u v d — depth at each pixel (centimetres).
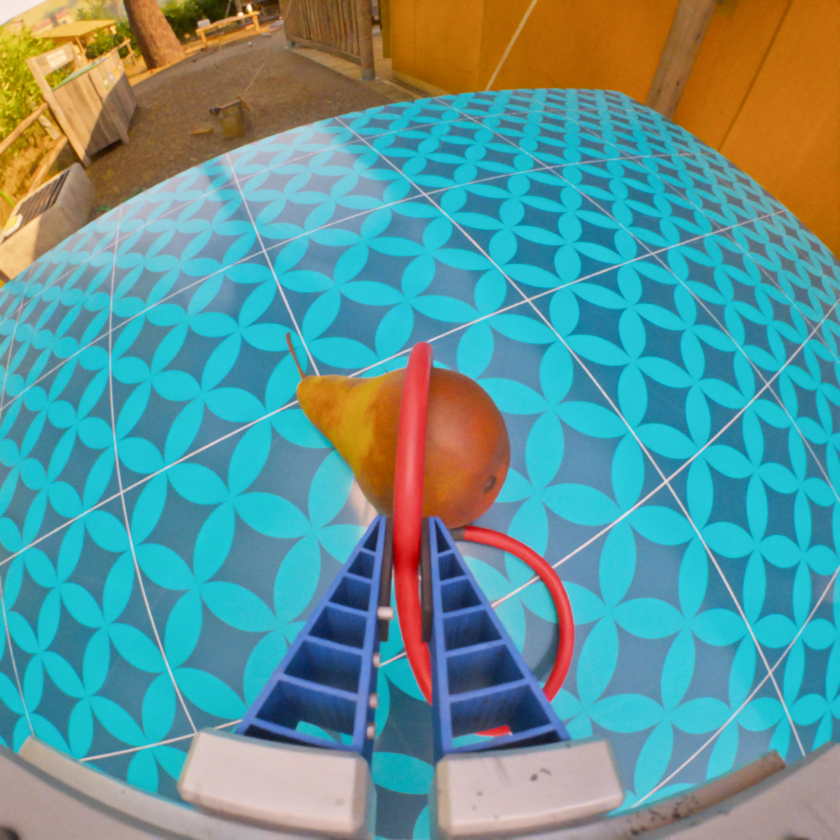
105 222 31.5
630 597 16.3
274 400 21.1
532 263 25.8
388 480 13.2
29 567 16.0
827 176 57.6
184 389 21.5
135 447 19.8
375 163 32.3
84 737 11.9
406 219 28.0
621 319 23.7
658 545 17.3
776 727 11.8
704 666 14.3
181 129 218.4
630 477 19.0
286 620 16.1
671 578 16.5
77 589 15.8
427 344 12.9
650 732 13.1
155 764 12.0
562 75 122.7
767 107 62.0
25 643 13.8
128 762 11.8
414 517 8.9
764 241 30.0
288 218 28.6
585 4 87.4
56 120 177.7
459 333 23.0
